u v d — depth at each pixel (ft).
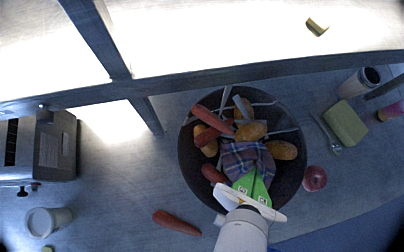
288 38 1.037
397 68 2.753
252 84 2.524
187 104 2.402
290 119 2.139
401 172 2.243
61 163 1.810
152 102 2.390
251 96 2.243
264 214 1.151
